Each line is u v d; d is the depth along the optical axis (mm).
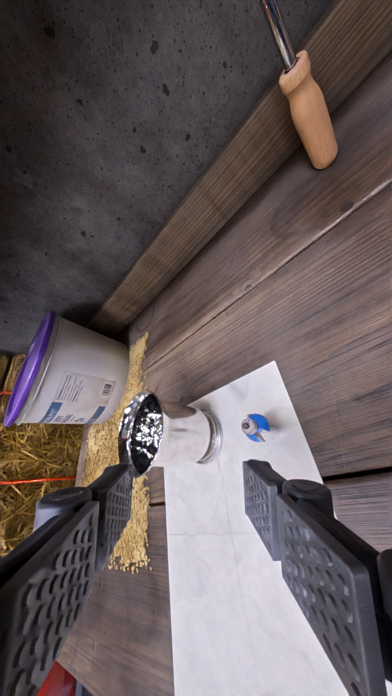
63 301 508
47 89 253
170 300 452
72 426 605
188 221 376
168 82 262
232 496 225
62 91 256
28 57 234
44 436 549
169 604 239
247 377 256
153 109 278
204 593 215
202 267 402
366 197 221
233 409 257
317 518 57
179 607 229
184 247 415
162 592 250
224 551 213
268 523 78
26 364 518
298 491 72
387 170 213
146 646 243
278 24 179
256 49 251
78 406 421
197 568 228
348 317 198
